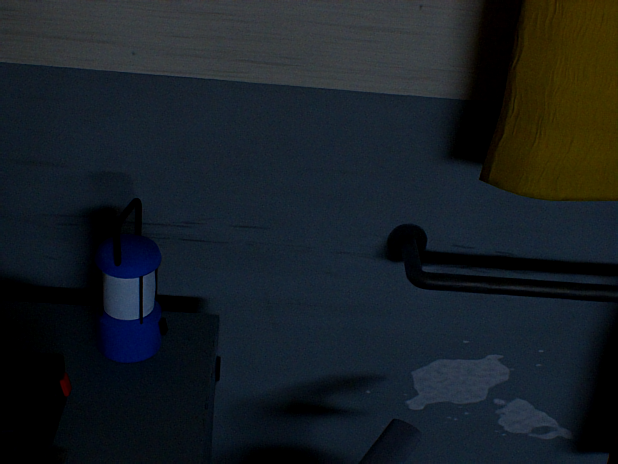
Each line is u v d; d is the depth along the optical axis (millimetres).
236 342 1454
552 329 1447
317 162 1290
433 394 1514
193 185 1307
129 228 1343
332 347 1461
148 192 1313
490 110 1251
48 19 1182
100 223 1339
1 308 1305
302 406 1525
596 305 1423
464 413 1537
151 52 1206
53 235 1348
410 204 1327
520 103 1104
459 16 1185
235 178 1302
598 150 1125
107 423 1121
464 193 1318
